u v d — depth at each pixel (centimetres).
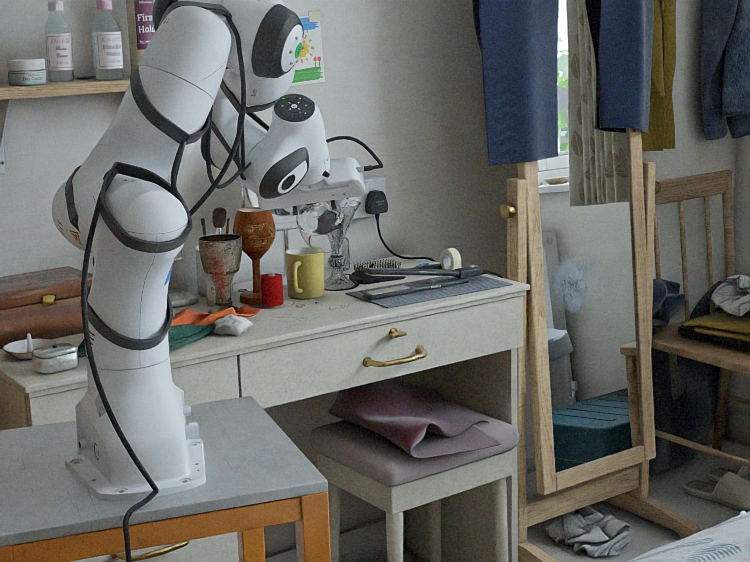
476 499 277.7
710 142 351.3
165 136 155.4
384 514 301.8
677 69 338.1
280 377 223.7
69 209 156.9
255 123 262.4
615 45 286.9
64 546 145.0
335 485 257.7
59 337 223.2
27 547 143.4
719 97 338.9
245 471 159.3
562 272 286.3
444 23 287.9
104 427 155.1
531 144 274.7
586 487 305.1
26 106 232.6
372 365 233.4
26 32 230.3
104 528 146.2
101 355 157.6
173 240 149.2
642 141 324.7
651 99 322.8
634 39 286.7
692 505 327.1
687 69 340.5
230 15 163.9
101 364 157.9
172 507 148.7
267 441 170.2
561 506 300.8
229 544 223.1
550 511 298.8
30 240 237.3
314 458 286.3
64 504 150.1
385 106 281.8
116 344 156.3
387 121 282.9
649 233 302.2
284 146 201.2
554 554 300.2
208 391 215.2
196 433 160.3
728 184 344.7
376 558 300.6
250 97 185.0
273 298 240.2
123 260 150.3
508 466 259.4
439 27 287.3
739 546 154.0
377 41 277.6
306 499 155.0
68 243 242.0
